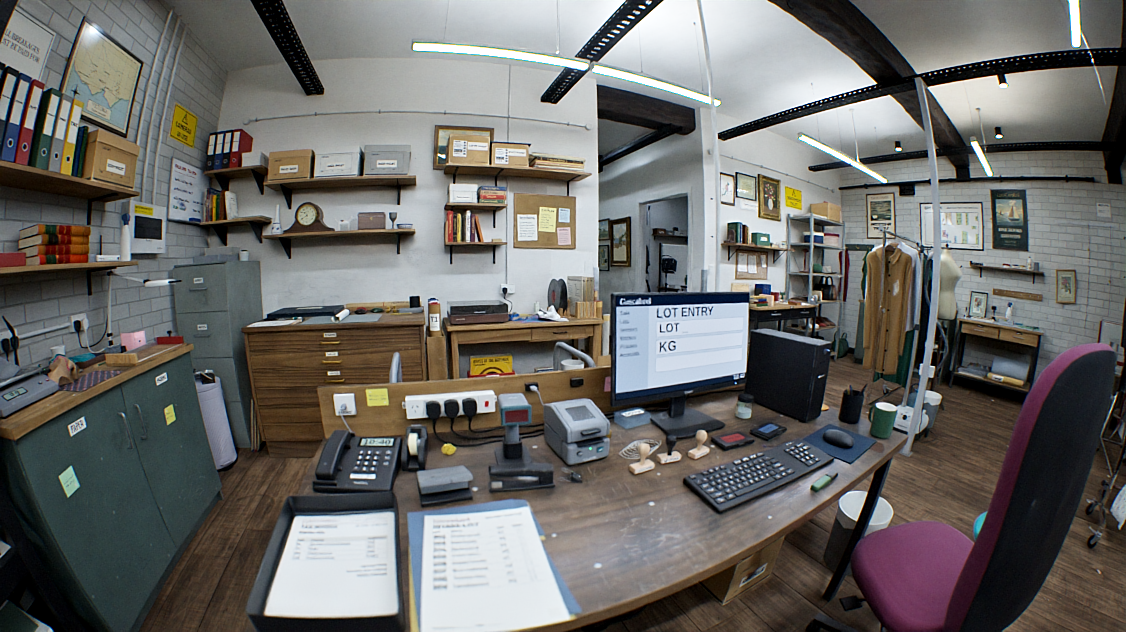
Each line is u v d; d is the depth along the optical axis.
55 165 0.517
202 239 2.187
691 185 3.947
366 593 0.444
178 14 1.169
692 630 0.975
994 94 1.379
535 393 1.162
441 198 2.928
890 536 0.689
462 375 3.173
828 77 2.388
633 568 0.540
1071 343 1.364
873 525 0.966
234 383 1.991
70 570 0.308
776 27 1.919
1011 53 0.837
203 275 1.840
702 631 0.962
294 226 2.411
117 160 0.915
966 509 1.062
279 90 2.321
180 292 1.785
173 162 1.638
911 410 1.970
